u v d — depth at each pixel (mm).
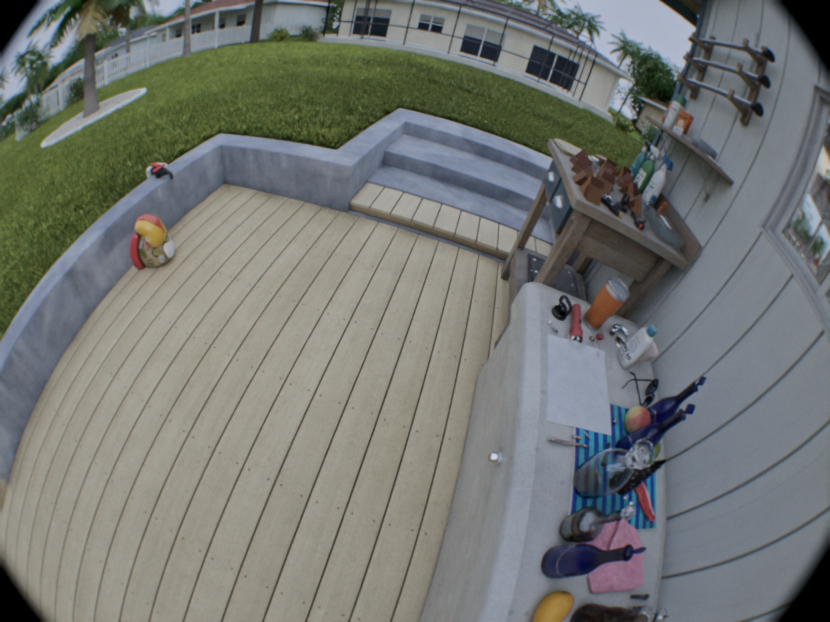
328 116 2343
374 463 1108
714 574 274
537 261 1681
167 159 1612
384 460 1123
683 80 747
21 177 1407
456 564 709
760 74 290
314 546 854
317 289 1598
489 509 635
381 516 978
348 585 780
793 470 203
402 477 1091
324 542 872
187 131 1949
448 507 1039
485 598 430
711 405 608
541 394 749
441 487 1089
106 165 1536
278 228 1853
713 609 185
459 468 1150
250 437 1059
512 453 662
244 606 621
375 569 839
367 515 971
